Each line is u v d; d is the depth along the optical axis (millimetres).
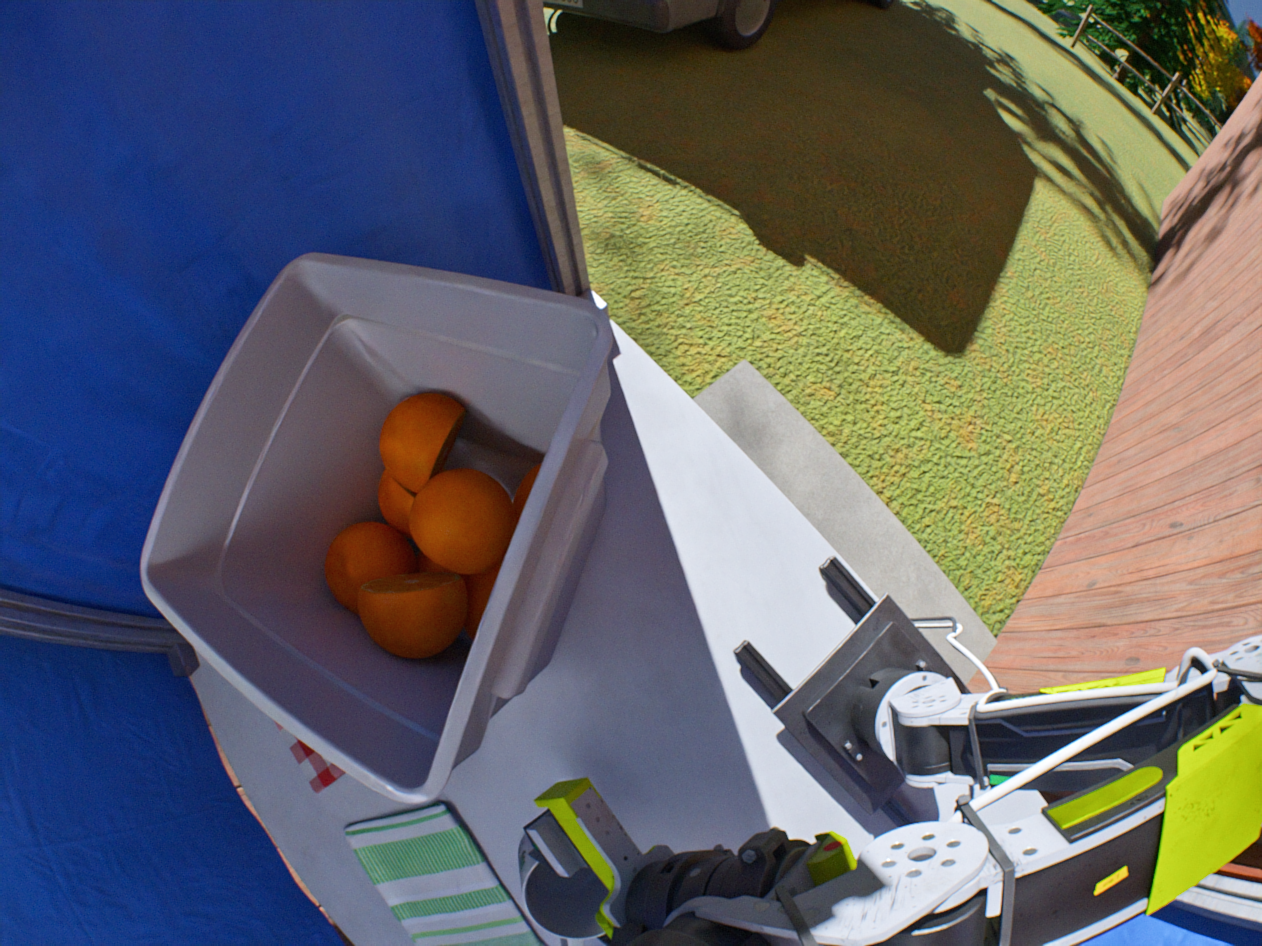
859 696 410
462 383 397
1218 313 810
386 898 349
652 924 154
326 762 423
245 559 299
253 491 299
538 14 256
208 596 248
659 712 458
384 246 388
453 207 418
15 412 149
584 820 200
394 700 259
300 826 390
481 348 328
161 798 267
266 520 318
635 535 526
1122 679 174
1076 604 866
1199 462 666
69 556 262
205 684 450
